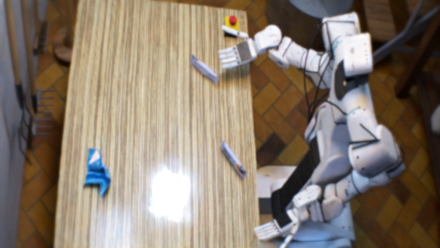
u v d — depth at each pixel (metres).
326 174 2.269
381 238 3.334
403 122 3.755
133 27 2.705
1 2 2.224
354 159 1.912
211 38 2.767
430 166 3.644
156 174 2.397
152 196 2.350
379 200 3.449
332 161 2.194
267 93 3.626
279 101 3.618
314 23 3.564
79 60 2.565
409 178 3.566
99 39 2.637
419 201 3.506
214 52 2.733
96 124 2.441
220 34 2.788
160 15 2.768
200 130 2.532
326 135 2.206
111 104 2.499
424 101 3.611
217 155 2.494
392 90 3.858
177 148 2.470
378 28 3.737
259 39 2.566
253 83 3.639
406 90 3.769
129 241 2.245
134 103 2.525
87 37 2.629
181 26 2.763
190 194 2.389
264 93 3.621
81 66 2.553
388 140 1.891
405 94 3.804
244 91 2.669
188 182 2.411
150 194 2.352
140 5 2.772
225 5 3.879
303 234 2.743
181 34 2.742
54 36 3.439
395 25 4.150
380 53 3.763
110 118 2.468
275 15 3.736
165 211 2.333
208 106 2.594
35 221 2.958
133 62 2.618
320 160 2.327
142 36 2.692
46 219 2.977
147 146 2.445
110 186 2.331
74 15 3.599
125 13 2.733
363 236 3.316
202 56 2.709
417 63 3.549
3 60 2.370
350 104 1.931
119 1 2.759
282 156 3.447
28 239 2.906
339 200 2.220
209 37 2.767
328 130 2.176
